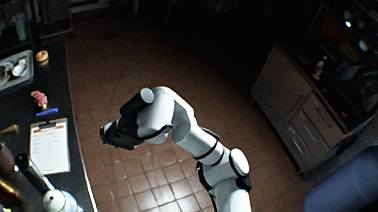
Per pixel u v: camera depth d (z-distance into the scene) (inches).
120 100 96.77
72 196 37.02
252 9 181.43
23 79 49.40
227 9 142.12
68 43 113.25
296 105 81.35
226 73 119.84
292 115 84.39
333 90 72.40
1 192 28.62
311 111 75.32
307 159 81.44
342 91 70.95
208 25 146.50
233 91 112.83
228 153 25.41
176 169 83.67
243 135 98.37
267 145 97.68
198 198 78.69
